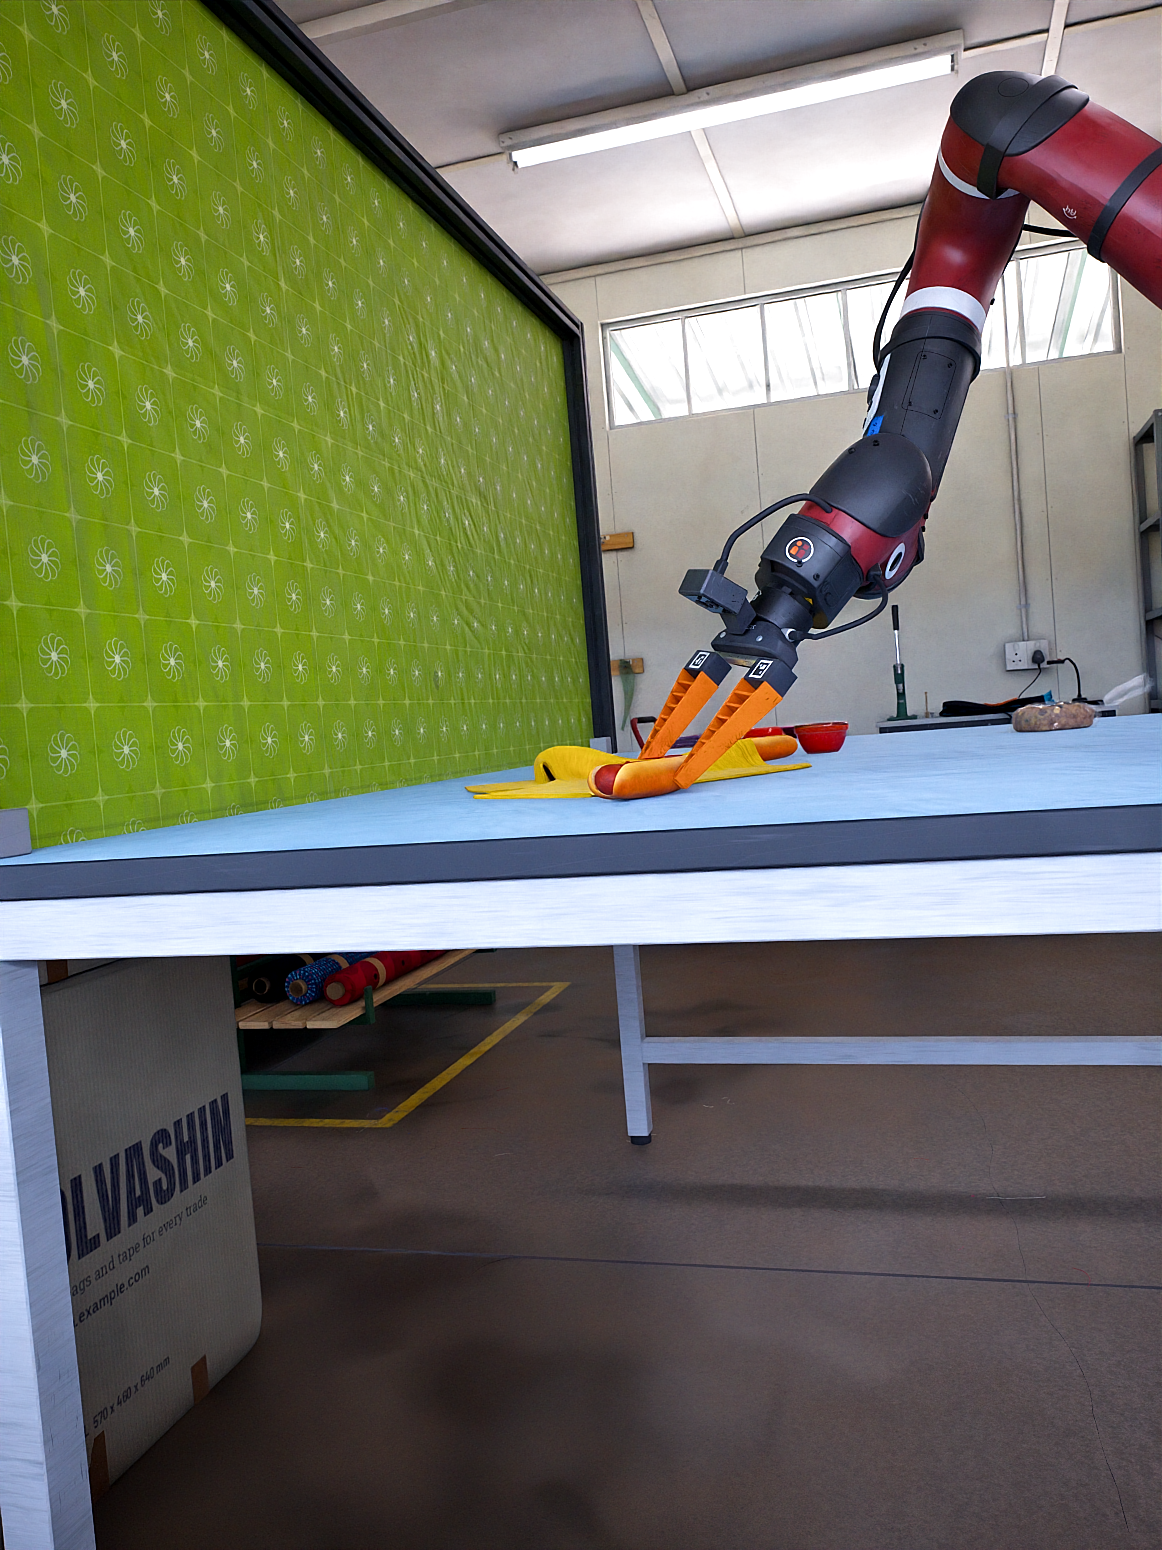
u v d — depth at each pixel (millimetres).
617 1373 1698
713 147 4516
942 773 1023
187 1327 1696
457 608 1901
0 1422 894
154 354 1190
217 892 812
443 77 3888
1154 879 646
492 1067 3302
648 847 714
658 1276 1983
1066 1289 1832
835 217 5255
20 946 861
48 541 1031
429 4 3424
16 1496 895
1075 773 898
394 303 1746
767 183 4862
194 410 1250
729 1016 3650
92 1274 1519
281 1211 2393
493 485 2095
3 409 990
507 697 2093
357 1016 3178
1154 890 646
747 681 1033
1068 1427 1490
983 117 1133
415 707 1726
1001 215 1215
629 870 718
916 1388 1601
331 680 1493
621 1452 1513
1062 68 4145
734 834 699
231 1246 1811
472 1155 2624
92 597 1080
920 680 5306
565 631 2444
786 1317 1816
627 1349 1760
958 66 3874
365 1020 3172
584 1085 3069
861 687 5378
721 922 715
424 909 769
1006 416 5138
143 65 1204
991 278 1268
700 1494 1419
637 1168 2470
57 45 1083
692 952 4689
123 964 1615
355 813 1132
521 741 2148
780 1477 1438
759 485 5446
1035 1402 1548
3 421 989
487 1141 2707
